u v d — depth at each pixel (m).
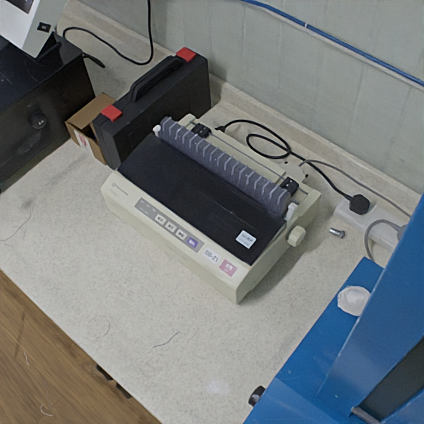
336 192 1.163
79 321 1.036
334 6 0.904
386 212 1.088
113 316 1.038
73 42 1.484
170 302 1.047
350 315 0.831
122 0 1.352
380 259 1.071
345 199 1.111
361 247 1.088
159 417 0.930
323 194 1.163
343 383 0.643
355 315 0.831
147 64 1.415
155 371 0.975
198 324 1.020
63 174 1.232
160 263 1.095
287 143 1.229
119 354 0.996
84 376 1.869
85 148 1.252
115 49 1.445
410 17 0.813
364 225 1.076
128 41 1.447
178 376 0.968
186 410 0.934
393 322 0.442
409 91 0.923
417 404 0.536
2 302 2.041
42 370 1.888
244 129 1.274
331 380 0.666
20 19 0.943
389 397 0.600
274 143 1.239
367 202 1.078
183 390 0.953
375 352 0.512
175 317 1.030
